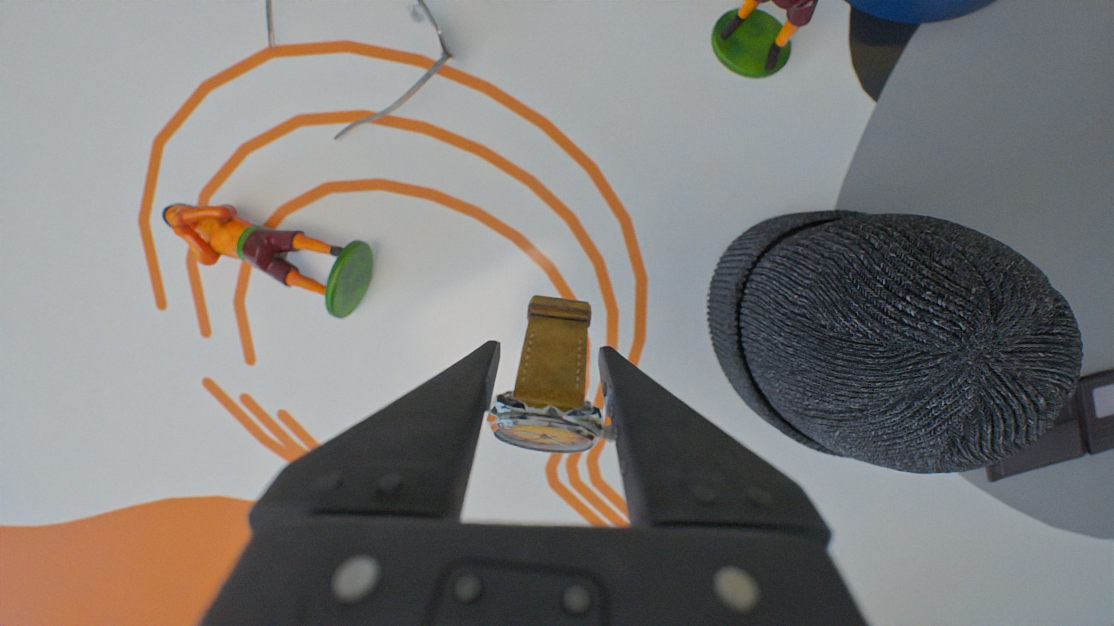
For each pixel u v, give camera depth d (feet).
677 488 0.306
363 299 1.342
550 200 1.309
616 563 0.227
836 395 0.827
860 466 1.332
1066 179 1.265
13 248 1.363
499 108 1.296
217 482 1.391
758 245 1.080
